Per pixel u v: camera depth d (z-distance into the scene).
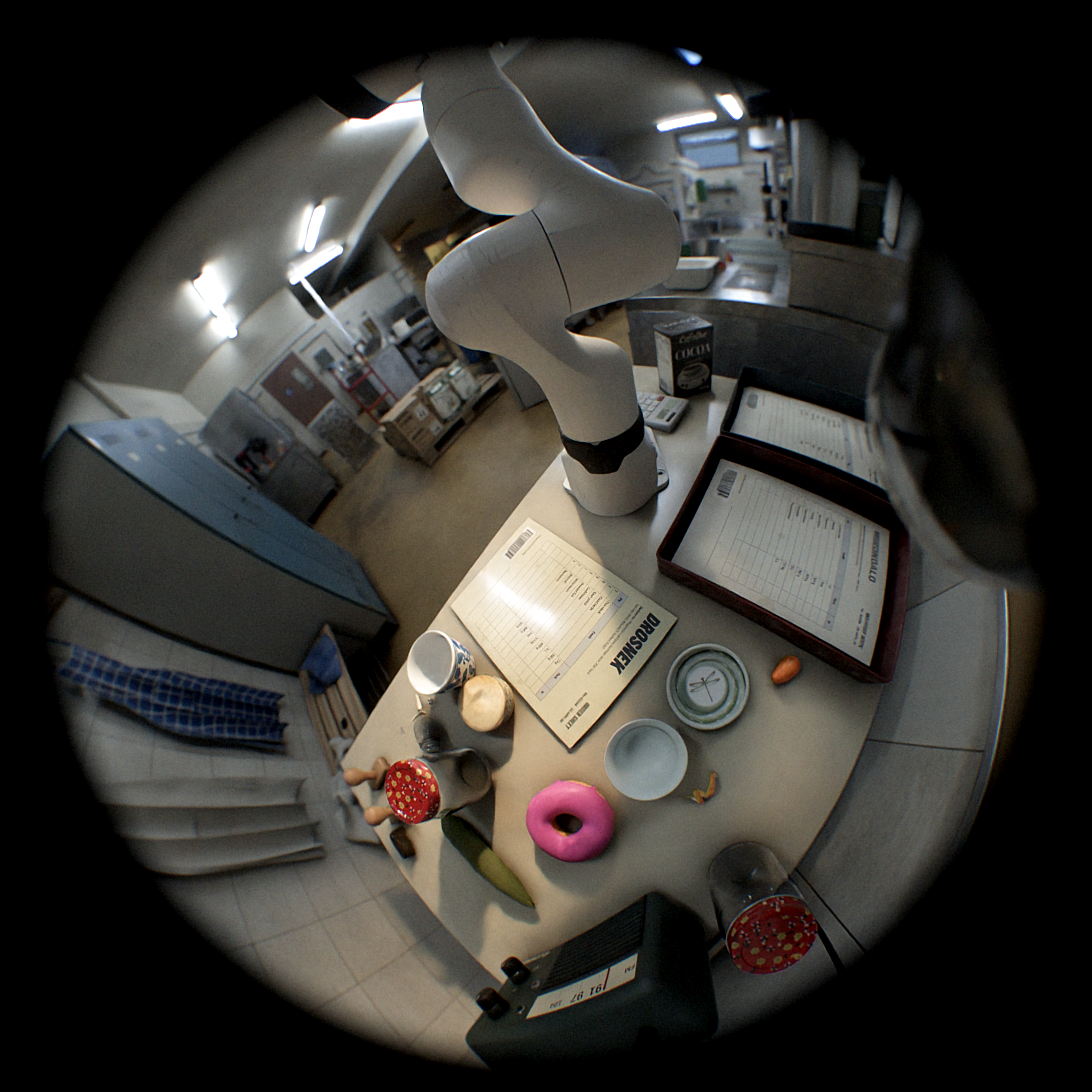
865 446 0.278
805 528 0.277
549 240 0.135
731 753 0.220
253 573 0.772
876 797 0.108
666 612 0.319
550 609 0.380
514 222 0.130
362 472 2.947
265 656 0.883
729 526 0.324
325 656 0.957
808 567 0.257
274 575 0.852
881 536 0.219
